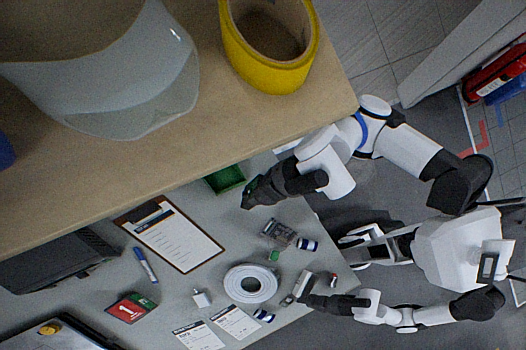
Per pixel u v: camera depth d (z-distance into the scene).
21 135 0.248
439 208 0.656
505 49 1.422
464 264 0.696
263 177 0.603
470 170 0.585
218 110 0.293
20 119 0.245
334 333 2.114
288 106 0.315
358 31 1.449
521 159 2.151
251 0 0.258
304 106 0.320
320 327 2.047
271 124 0.315
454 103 1.785
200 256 0.821
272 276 0.875
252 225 0.846
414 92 1.535
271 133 0.318
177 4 0.254
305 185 0.471
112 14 0.242
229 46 0.257
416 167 0.618
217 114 0.294
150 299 0.818
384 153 0.637
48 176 0.264
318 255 0.961
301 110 0.321
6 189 0.257
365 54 1.500
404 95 1.602
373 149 0.653
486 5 1.031
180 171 0.300
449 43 1.221
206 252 0.823
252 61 0.256
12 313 0.712
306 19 0.259
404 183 1.865
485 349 2.904
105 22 0.242
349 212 1.634
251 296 0.873
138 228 0.740
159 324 0.853
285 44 0.293
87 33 0.240
